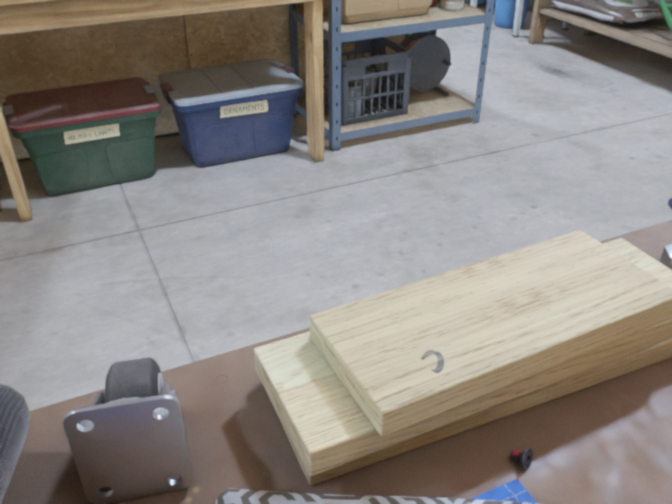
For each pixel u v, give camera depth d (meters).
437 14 2.822
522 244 2.231
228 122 2.629
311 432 0.349
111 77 2.747
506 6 4.402
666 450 0.387
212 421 0.405
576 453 0.385
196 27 2.792
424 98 3.158
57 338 1.830
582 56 3.970
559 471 0.374
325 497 0.356
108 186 2.579
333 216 2.386
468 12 2.850
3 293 2.002
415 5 2.760
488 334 0.386
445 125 3.087
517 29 4.284
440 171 2.688
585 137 2.972
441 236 2.273
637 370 0.442
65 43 2.607
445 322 0.395
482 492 0.363
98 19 2.107
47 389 1.667
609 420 0.406
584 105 3.300
